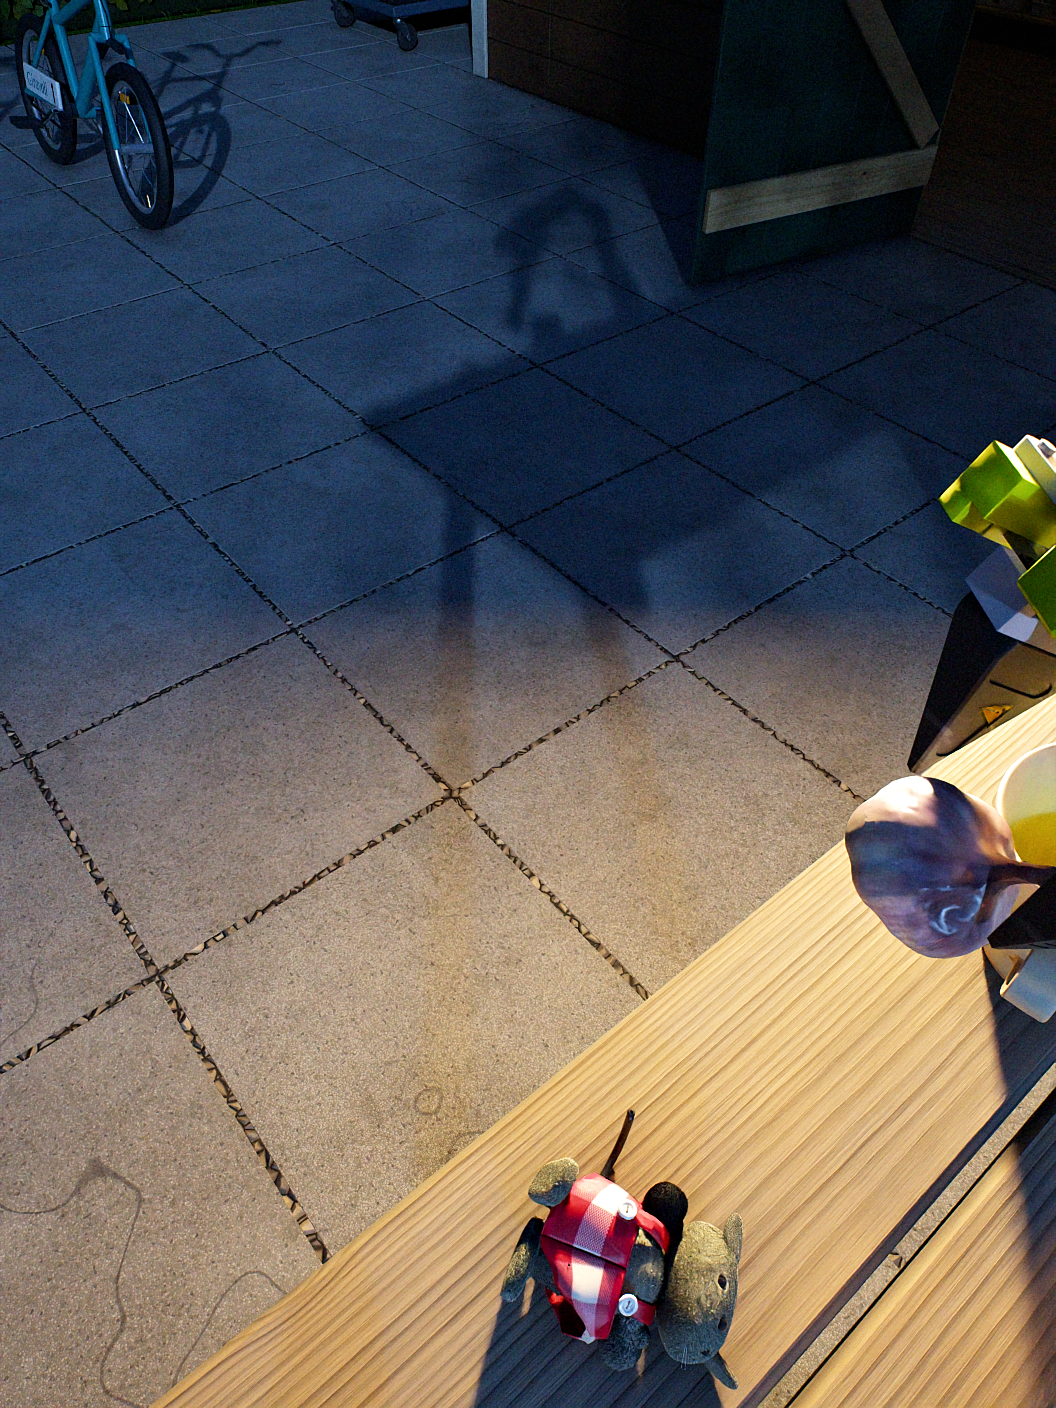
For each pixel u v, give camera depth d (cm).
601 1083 34.8
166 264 264.9
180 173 313.6
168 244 274.2
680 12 311.1
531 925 125.3
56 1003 117.1
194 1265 97.9
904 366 230.0
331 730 148.1
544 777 142.2
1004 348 236.9
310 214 291.0
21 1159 104.7
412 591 170.8
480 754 145.0
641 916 126.3
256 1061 112.5
